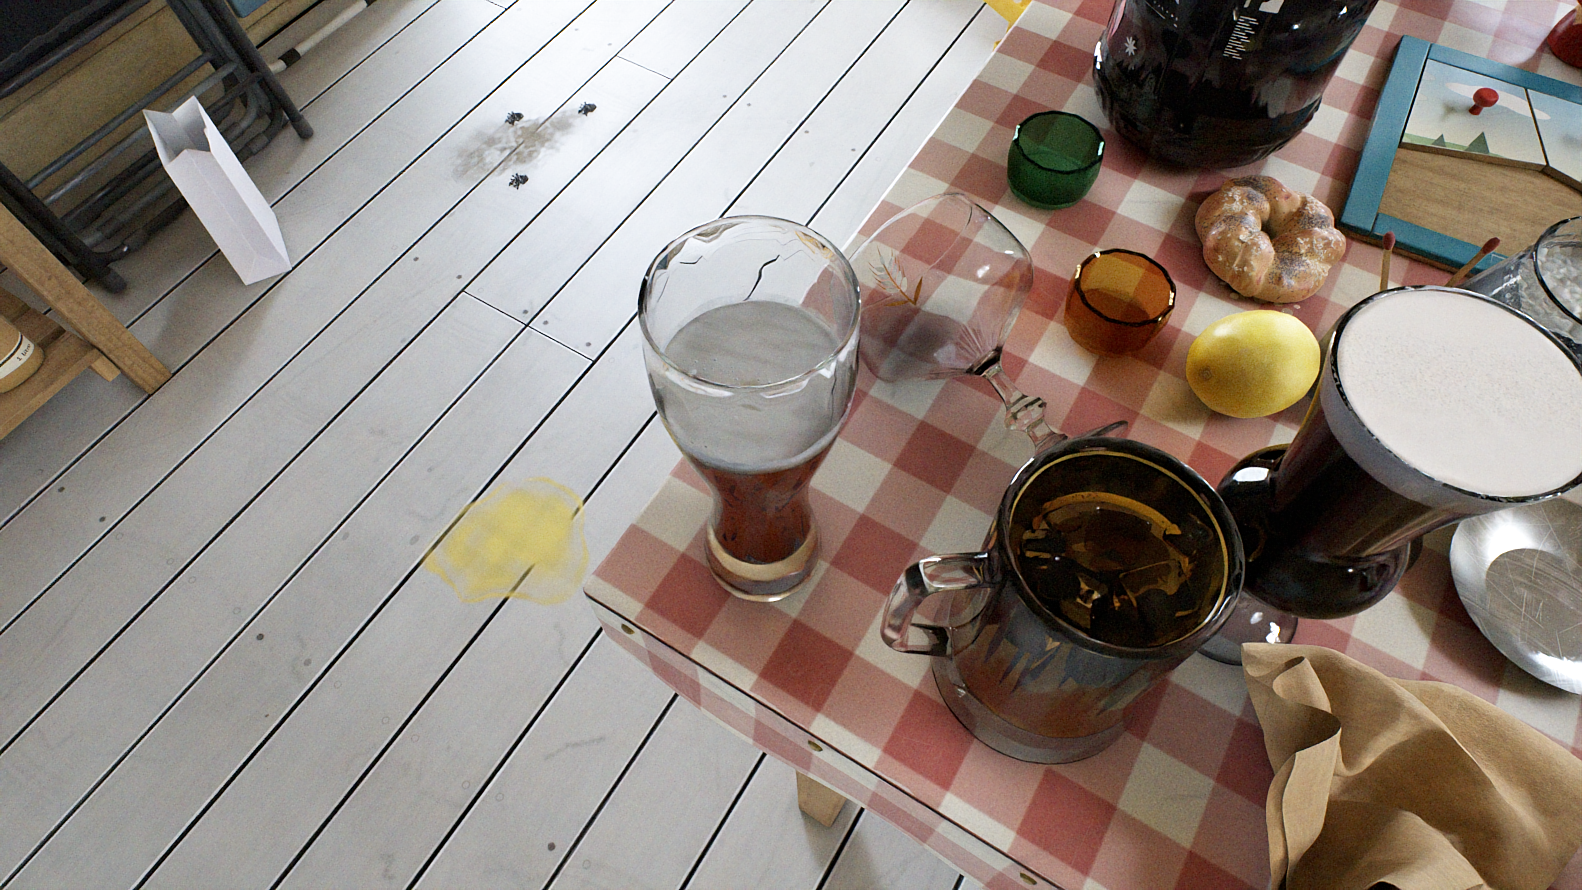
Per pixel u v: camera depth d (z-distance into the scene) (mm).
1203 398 527
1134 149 653
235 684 1227
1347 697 431
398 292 1549
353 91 1791
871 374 560
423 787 1163
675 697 1221
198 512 1350
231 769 1174
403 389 1454
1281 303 586
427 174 1682
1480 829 411
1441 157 643
